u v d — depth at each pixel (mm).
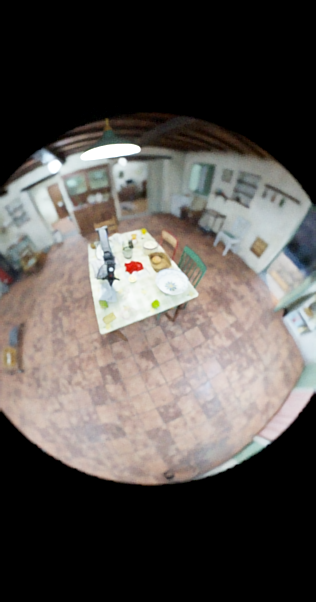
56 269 2272
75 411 924
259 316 1616
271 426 544
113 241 1363
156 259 1100
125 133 838
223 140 704
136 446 736
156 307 845
